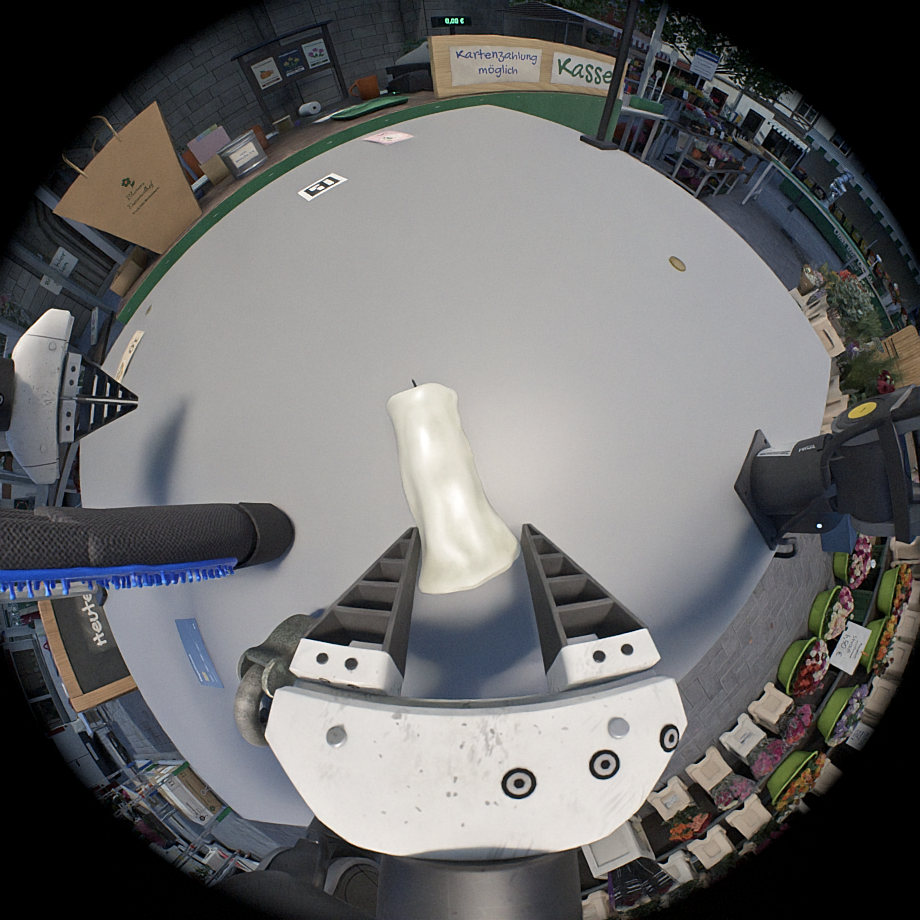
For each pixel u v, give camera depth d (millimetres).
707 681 767
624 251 213
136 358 250
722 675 756
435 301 210
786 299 198
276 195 288
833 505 76
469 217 230
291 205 271
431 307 209
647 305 200
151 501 199
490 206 233
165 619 173
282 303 225
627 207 230
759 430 167
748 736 476
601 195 235
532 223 225
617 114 464
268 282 235
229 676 161
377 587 99
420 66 332
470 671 159
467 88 319
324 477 189
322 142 321
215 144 239
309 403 201
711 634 145
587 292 204
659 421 181
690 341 191
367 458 189
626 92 447
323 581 176
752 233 1297
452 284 212
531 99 382
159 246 269
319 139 311
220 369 217
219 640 168
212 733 143
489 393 192
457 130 296
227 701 155
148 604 177
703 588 154
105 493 211
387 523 181
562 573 113
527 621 163
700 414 179
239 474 195
